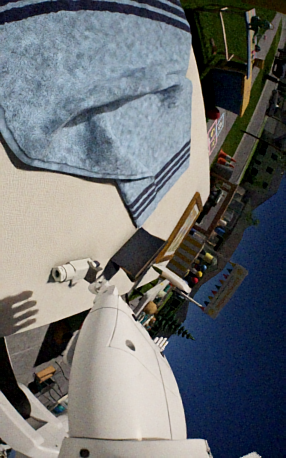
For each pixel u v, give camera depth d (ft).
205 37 2.828
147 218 1.286
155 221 1.535
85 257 0.939
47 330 5.438
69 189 0.603
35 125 0.327
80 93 0.351
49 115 0.341
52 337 6.068
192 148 1.316
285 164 13.014
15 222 0.466
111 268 1.313
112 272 1.372
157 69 0.386
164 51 0.455
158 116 0.733
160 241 1.207
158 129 0.798
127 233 1.214
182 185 1.604
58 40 0.197
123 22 0.250
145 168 0.834
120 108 0.538
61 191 0.576
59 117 0.333
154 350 0.279
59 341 5.781
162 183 1.197
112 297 0.315
